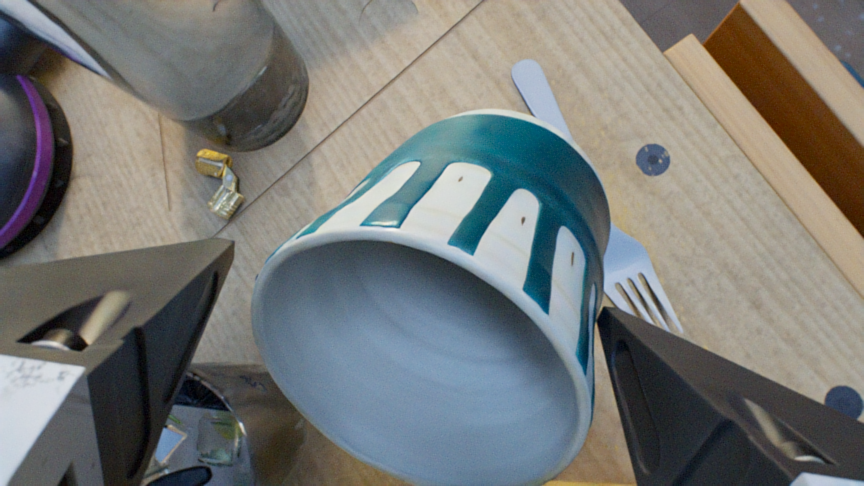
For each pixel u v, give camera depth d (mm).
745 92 347
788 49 299
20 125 294
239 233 316
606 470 282
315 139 318
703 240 291
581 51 310
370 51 322
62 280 87
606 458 282
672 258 291
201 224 319
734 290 286
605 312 134
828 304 281
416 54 319
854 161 302
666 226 294
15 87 300
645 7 1191
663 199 295
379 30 324
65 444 61
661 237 293
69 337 70
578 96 307
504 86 311
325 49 325
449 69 316
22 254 327
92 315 81
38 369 61
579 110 306
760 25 303
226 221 317
